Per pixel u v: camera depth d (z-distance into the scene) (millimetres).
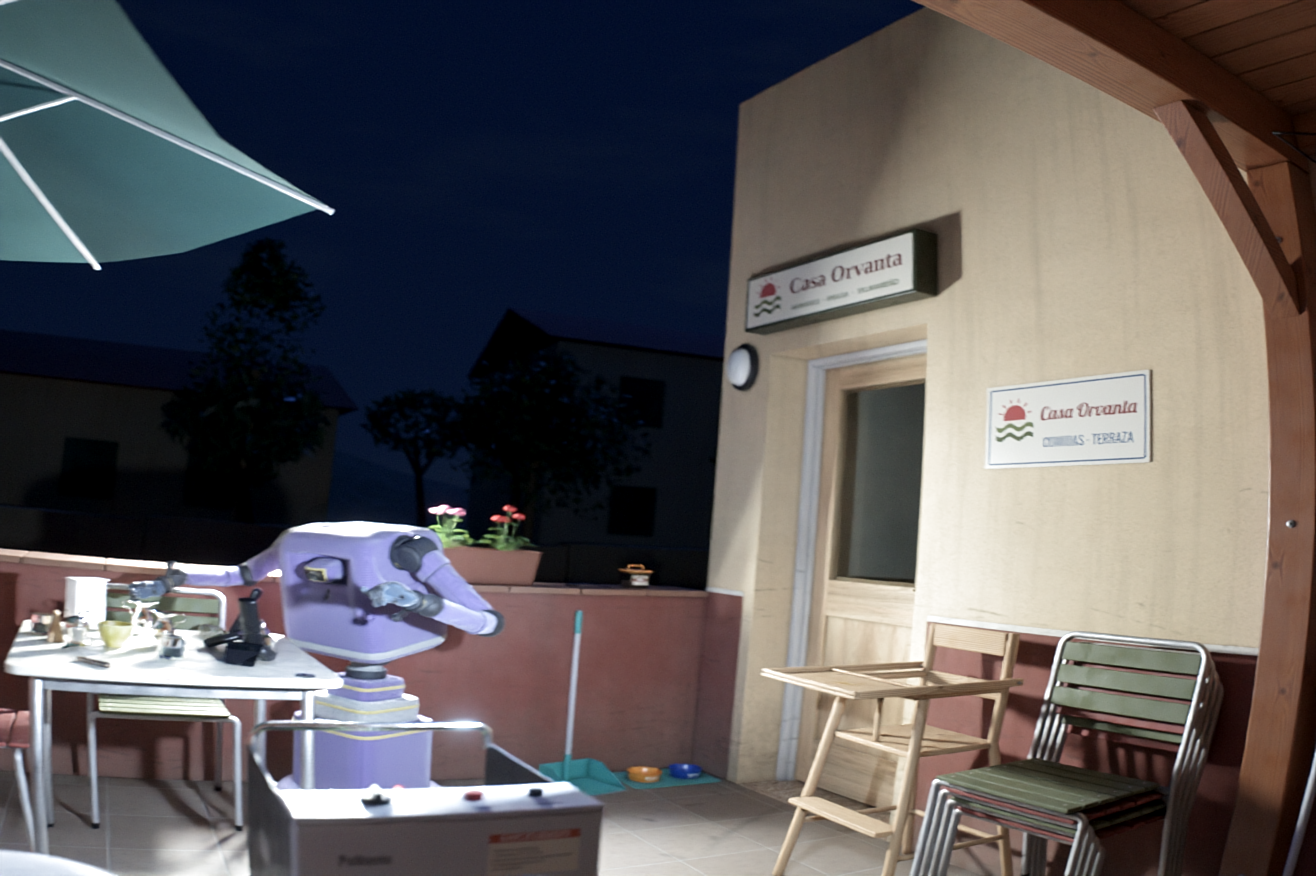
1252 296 2235
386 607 2752
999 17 1607
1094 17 1643
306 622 2834
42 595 2968
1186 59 1812
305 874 1075
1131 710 2199
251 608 2265
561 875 1238
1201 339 2366
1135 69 1725
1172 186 2475
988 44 3153
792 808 3467
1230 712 2106
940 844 2210
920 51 3468
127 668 2010
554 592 3878
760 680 3927
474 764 3663
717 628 4122
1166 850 1982
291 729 1480
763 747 3907
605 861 2769
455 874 1168
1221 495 2258
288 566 2868
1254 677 2071
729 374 4192
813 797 2699
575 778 3774
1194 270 2400
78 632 2162
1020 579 2800
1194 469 2341
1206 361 2346
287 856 1115
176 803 2839
